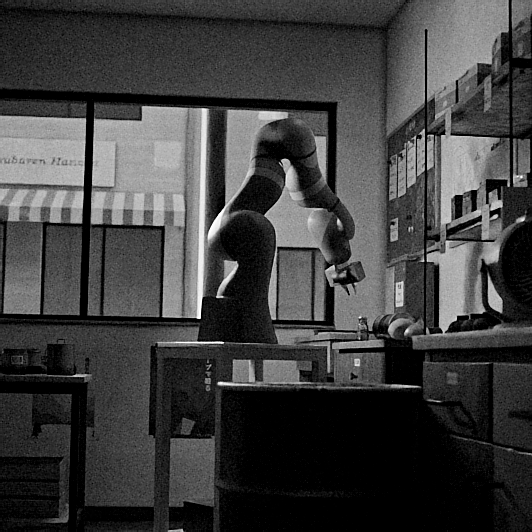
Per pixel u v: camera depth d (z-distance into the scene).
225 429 2.398
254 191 3.606
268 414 2.286
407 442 2.347
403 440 2.333
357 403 2.265
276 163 3.663
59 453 5.138
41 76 5.276
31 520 3.714
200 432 5.220
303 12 5.278
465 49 4.089
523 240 2.215
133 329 5.226
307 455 2.248
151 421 5.198
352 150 5.421
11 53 5.268
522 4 3.461
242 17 5.373
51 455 5.133
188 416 5.220
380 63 5.475
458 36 4.187
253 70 5.398
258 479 2.287
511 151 2.451
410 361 3.289
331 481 2.242
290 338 5.308
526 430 1.676
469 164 3.987
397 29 5.242
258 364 3.784
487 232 2.616
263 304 3.510
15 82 5.259
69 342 5.186
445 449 2.124
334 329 5.336
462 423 2.016
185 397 5.226
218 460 3.255
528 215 2.283
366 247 5.388
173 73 5.351
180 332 5.250
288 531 2.244
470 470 1.957
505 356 1.850
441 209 4.373
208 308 3.483
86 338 5.197
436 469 2.185
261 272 3.499
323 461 2.245
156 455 3.540
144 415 5.198
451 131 3.205
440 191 4.386
